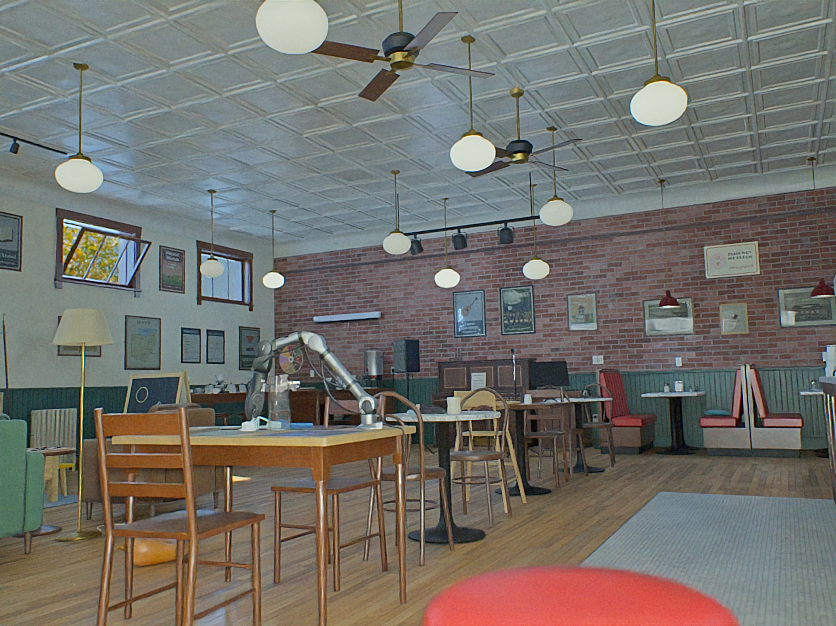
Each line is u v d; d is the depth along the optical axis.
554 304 11.079
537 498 5.935
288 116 7.197
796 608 2.995
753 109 7.371
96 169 5.885
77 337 4.876
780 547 4.059
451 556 4.009
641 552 3.998
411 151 8.389
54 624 3.057
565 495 6.056
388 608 3.105
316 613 3.067
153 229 10.948
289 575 3.704
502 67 6.201
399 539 3.190
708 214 10.208
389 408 11.936
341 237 12.775
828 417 5.259
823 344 9.472
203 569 3.894
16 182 8.983
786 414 9.211
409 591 3.351
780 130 8.056
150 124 7.361
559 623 0.760
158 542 4.044
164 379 6.890
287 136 7.760
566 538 4.394
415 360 10.201
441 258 11.985
